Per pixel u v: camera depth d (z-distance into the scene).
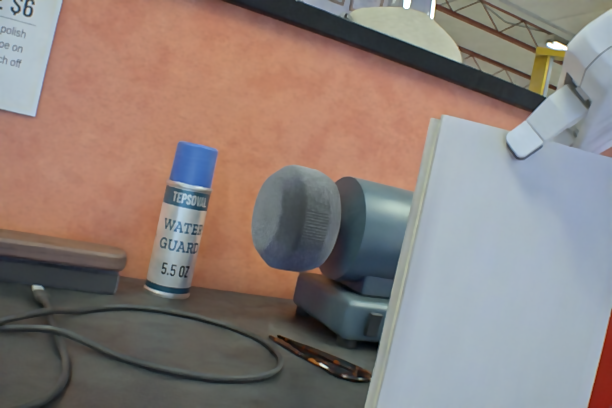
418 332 0.359
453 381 0.362
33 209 0.611
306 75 0.732
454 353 0.361
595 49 0.279
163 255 0.599
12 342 0.375
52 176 0.617
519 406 0.367
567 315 0.369
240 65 0.695
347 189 0.618
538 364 0.368
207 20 0.672
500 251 0.363
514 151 0.349
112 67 0.632
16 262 0.513
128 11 0.634
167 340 0.461
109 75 0.632
